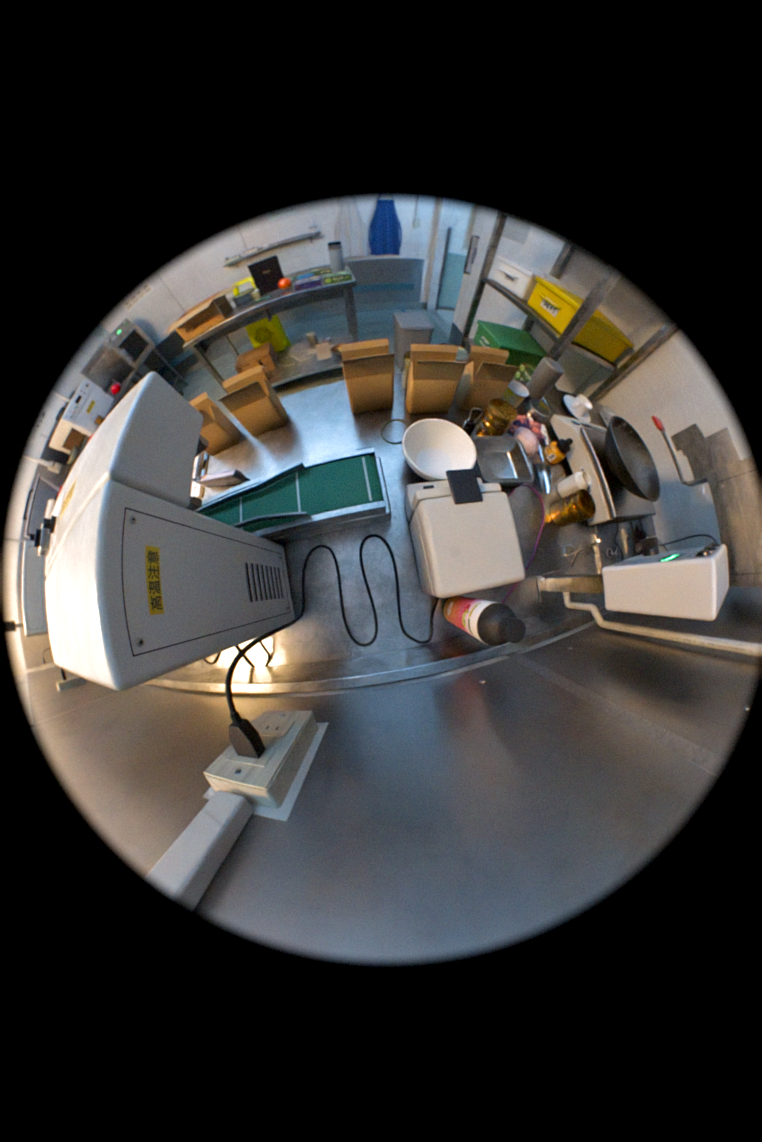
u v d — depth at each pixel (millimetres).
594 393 443
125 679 69
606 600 198
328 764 148
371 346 265
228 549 228
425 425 354
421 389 333
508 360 619
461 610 299
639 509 298
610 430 234
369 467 334
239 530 256
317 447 411
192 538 166
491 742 141
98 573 63
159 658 106
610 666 165
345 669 337
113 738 93
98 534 62
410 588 405
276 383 1098
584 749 89
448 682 275
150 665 95
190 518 163
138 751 98
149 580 109
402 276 849
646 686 102
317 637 403
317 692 310
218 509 333
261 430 398
